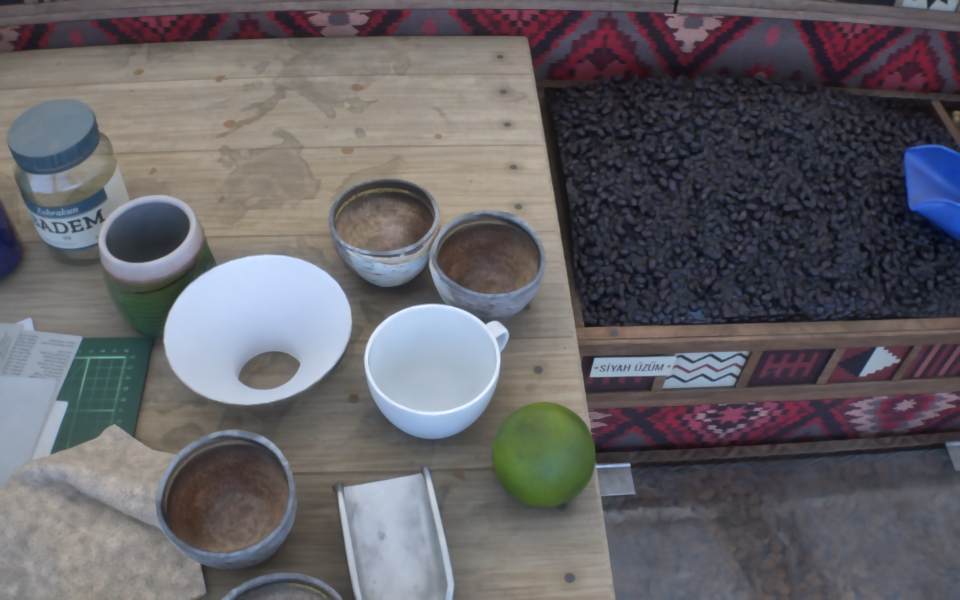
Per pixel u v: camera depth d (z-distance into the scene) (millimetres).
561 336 713
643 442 930
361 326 712
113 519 576
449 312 646
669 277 808
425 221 738
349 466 630
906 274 833
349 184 817
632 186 848
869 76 1058
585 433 584
